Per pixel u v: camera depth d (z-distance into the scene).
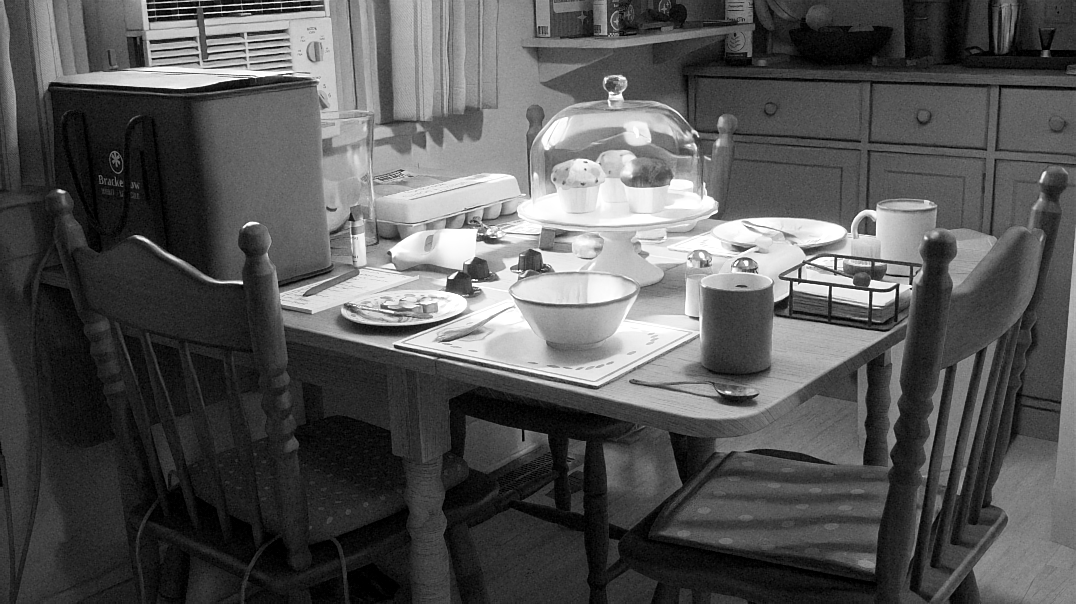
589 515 2.136
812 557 1.547
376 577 2.442
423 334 1.538
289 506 1.554
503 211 2.264
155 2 2.048
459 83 2.601
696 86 3.478
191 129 1.672
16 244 1.988
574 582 2.477
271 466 1.853
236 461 1.864
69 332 2.049
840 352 1.433
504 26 2.876
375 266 1.919
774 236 1.976
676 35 2.959
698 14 3.528
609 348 1.459
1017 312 1.497
